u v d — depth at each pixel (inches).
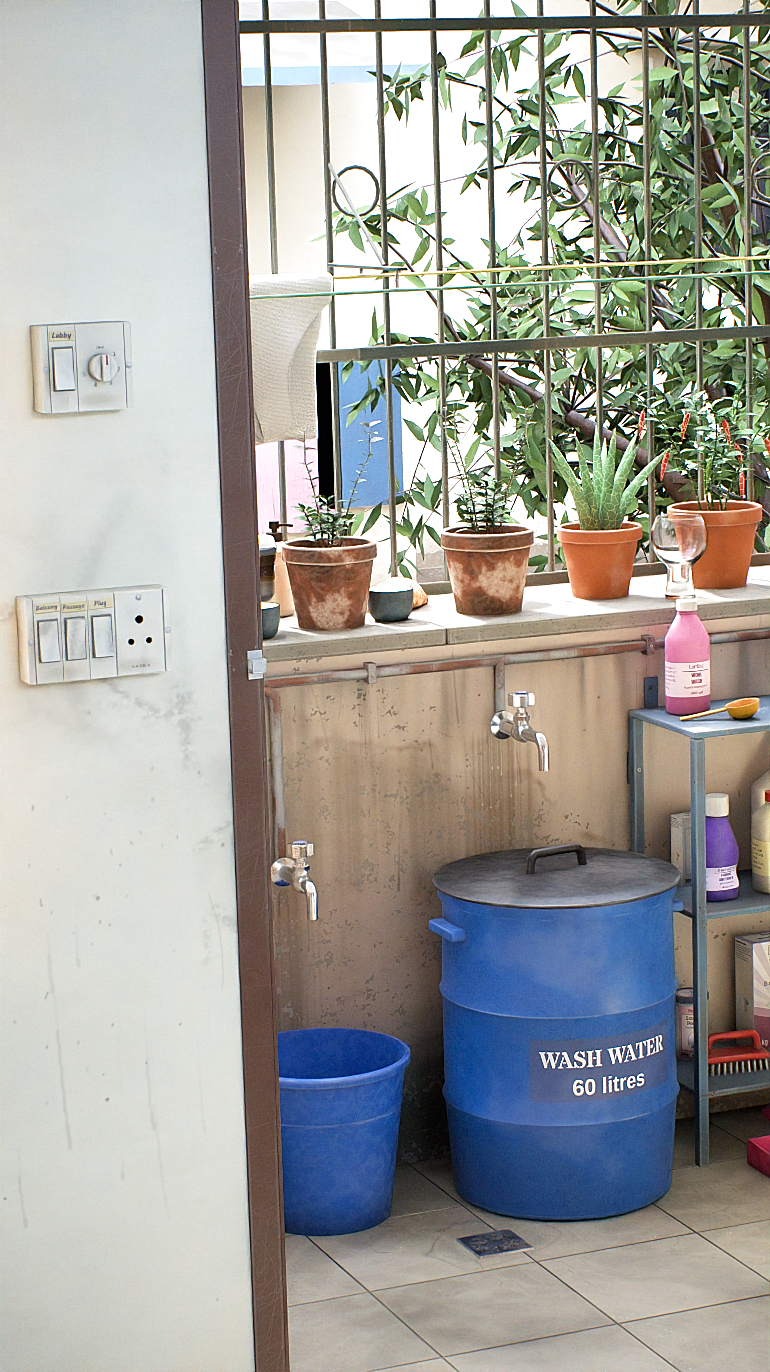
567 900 199.43
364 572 210.44
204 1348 127.44
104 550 120.42
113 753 121.86
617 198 426.15
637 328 412.52
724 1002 224.60
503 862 209.55
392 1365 180.58
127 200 118.60
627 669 217.23
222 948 124.98
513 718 210.01
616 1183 203.58
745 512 223.12
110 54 117.45
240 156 119.96
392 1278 194.48
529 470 422.01
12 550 118.97
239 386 121.38
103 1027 123.49
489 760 214.11
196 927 124.39
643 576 232.48
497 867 208.11
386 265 220.91
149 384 120.09
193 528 121.71
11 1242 123.37
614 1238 200.40
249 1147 126.65
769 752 222.81
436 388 408.96
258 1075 126.30
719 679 220.26
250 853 124.64
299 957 210.77
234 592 122.63
